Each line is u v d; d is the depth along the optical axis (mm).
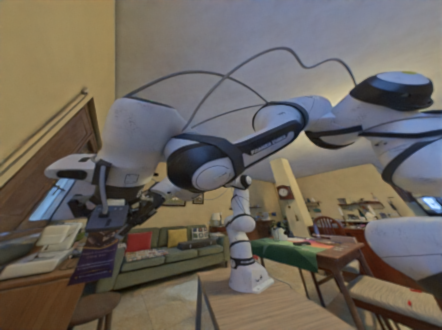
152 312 1222
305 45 1047
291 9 861
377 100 225
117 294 890
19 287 554
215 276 693
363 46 1058
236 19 902
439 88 1430
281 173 2965
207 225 3140
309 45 1047
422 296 792
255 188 4884
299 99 273
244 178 789
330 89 1424
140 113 159
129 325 1082
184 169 147
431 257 157
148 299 1411
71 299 597
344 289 818
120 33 963
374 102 229
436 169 181
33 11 437
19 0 393
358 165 3749
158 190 451
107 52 968
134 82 1321
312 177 4595
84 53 744
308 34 983
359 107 248
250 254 652
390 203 2945
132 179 205
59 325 552
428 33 986
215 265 2317
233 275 606
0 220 695
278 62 1163
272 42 1026
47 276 610
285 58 1133
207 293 546
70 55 656
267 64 1177
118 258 1517
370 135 265
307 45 1047
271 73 1253
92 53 811
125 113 156
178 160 149
